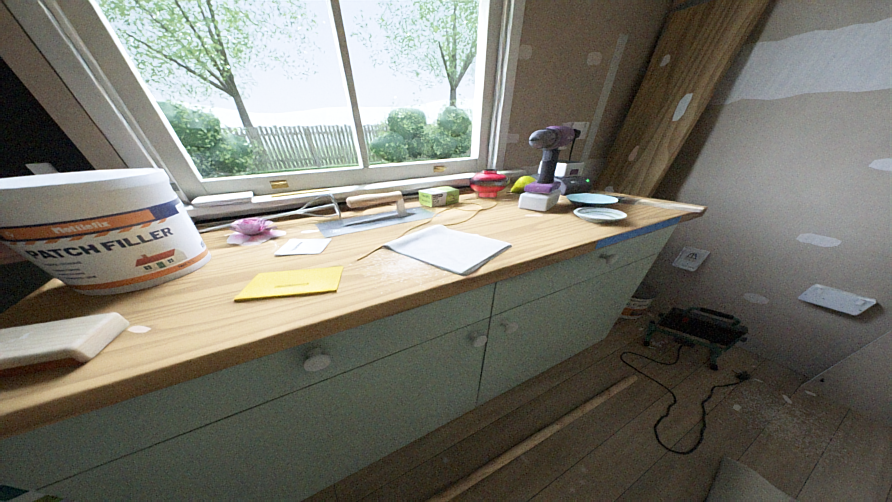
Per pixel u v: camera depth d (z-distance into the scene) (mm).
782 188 835
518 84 802
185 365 245
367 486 683
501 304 512
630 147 1055
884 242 720
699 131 947
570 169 786
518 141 921
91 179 304
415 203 772
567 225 552
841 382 830
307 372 370
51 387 222
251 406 358
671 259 1160
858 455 710
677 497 643
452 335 493
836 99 707
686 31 856
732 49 784
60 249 303
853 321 809
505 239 492
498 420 828
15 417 204
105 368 239
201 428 339
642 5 845
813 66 718
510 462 722
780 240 876
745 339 910
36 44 405
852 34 659
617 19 832
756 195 886
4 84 465
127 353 255
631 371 978
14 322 307
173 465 353
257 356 276
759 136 837
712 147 934
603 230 518
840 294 793
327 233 553
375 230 563
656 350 1065
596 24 809
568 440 768
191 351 255
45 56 414
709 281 1074
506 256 425
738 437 761
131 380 229
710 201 987
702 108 876
